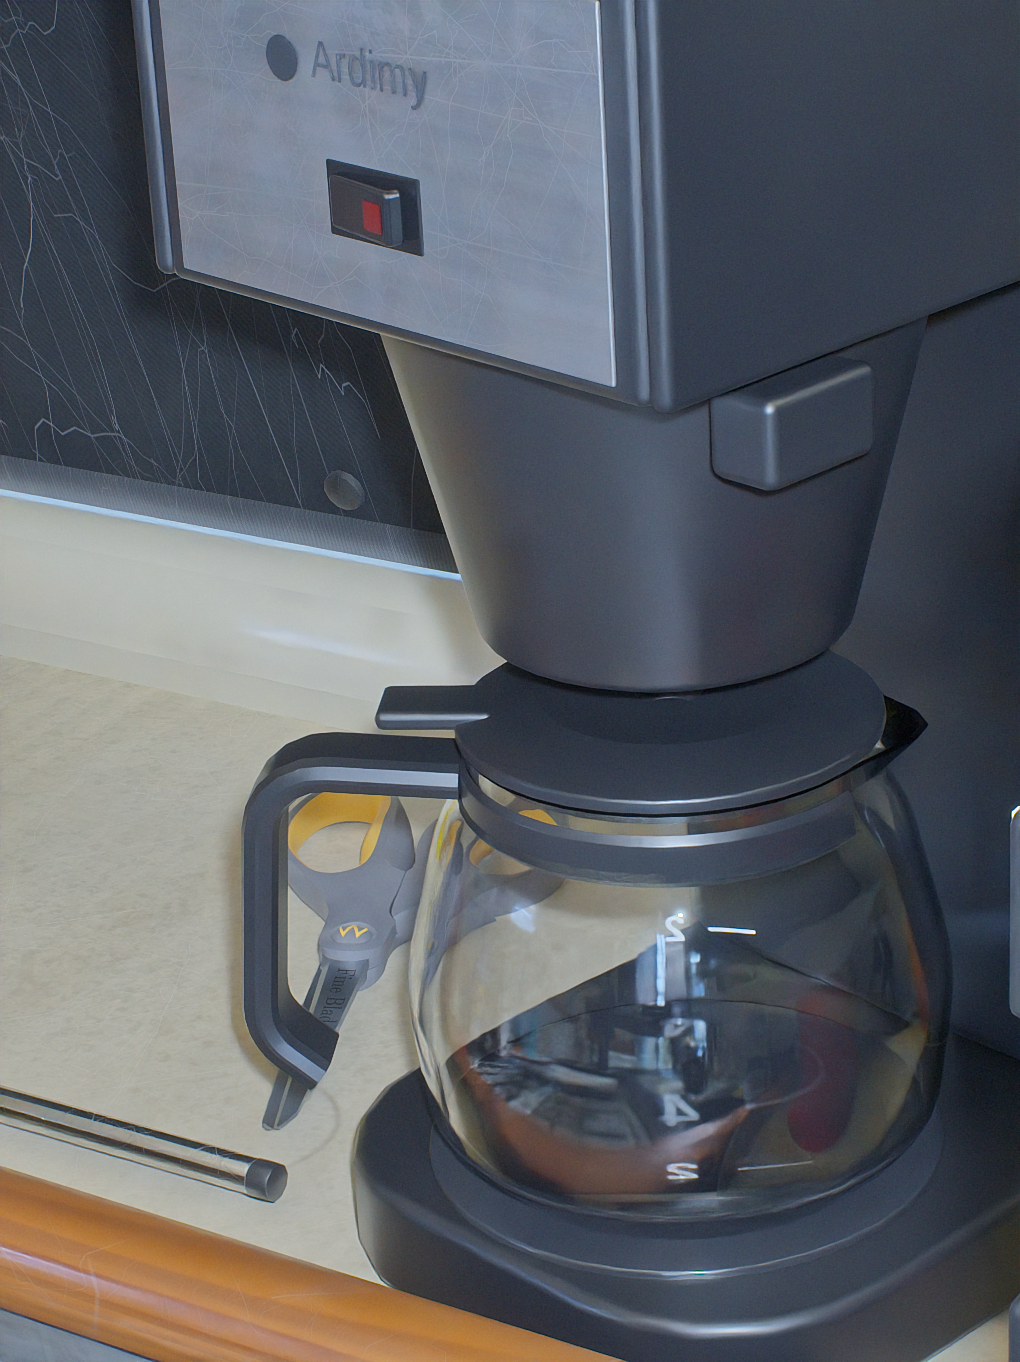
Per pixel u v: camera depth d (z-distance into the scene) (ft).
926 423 2.746
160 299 3.761
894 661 2.854
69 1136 3.038
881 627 2.852
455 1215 2.741
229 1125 3.104
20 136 3.713
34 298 3.873
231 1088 3.164
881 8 2.247
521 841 2.598
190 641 3.928
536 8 2.169
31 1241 2.775
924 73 2.293
